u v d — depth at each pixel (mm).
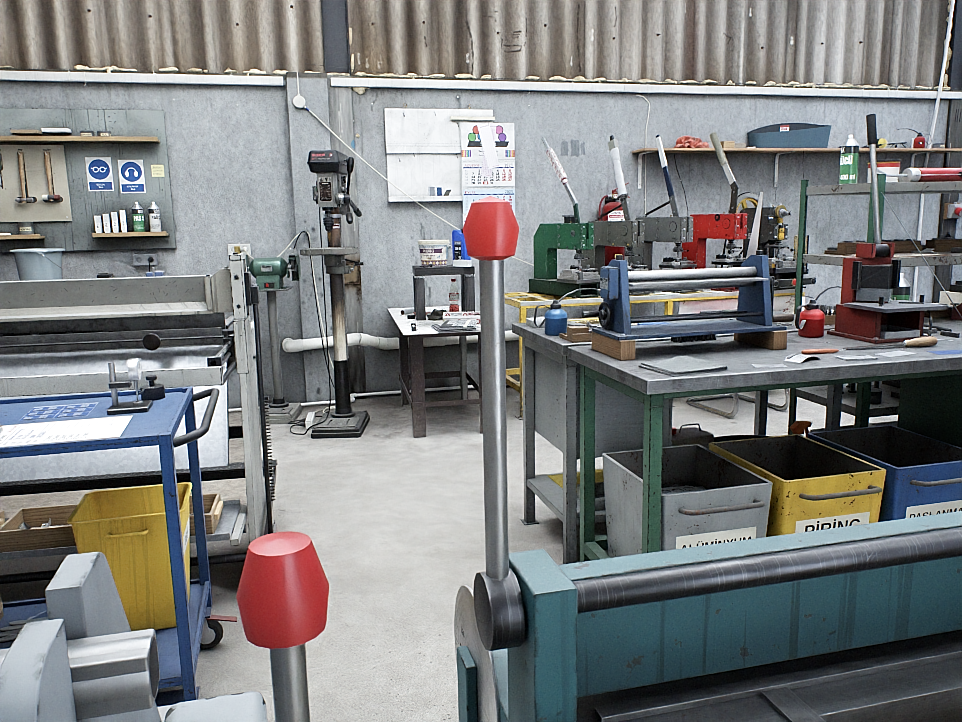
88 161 5101
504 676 647
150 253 5323
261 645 308
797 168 6430
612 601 550
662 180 6154
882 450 2956
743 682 657
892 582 666
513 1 5700
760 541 649
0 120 4941
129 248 5252
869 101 6489
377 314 5777
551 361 3085
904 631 678
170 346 2853
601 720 615
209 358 2400
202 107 5250
